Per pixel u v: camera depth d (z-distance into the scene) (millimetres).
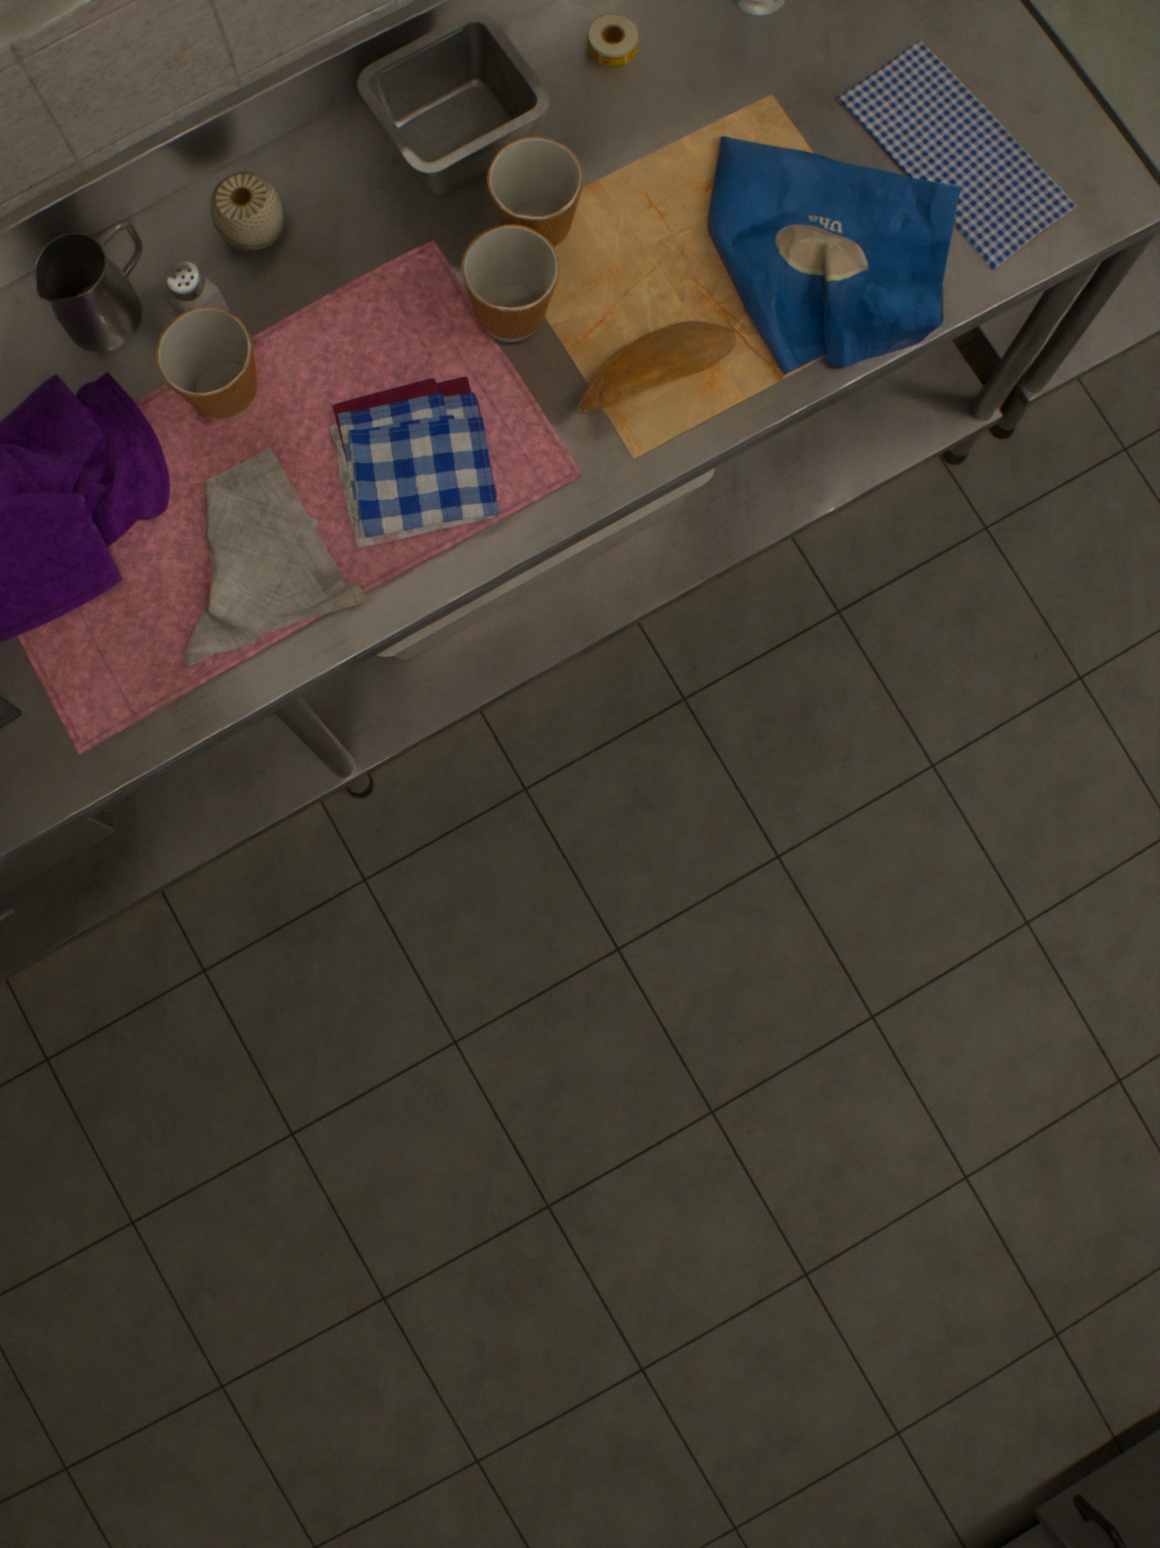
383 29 1687
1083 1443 2375
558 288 1737
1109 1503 2082
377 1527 2376
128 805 2364
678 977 2507
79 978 2523
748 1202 2449
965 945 2507
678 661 2588
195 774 2369
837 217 1738
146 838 2355
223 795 2363
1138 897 2513
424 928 2526
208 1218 2459
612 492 1699
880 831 2538
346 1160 2470
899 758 2557
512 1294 2432
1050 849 2528
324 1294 2437
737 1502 2373
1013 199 1746
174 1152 2476
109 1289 2442
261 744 2375
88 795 1657
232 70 1641
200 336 1664
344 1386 2413
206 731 1665
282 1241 2451
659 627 2598
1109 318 2463
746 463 2432
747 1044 2488
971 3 1793
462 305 1733
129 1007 2514
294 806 2359
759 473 2429
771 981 2503
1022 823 2536
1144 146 1759
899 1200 2444
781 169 1734
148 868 2348
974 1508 2363
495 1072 2488
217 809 2360
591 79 1781
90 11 1437
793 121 1768
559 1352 2417
